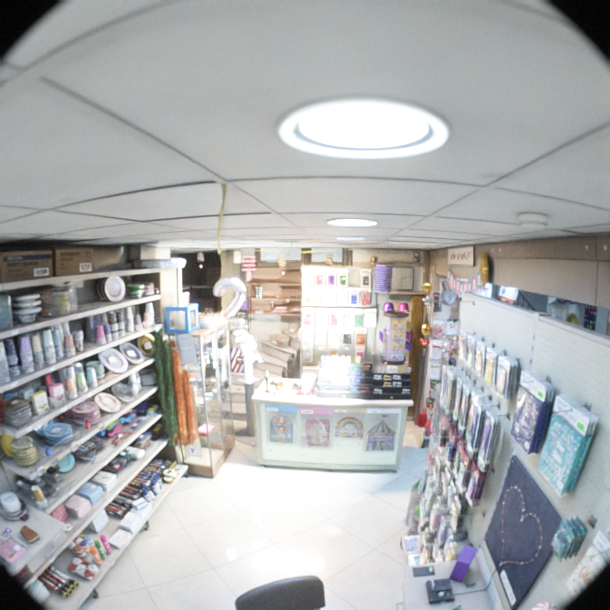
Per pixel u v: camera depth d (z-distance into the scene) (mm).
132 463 2744
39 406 1674
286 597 1351
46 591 1267
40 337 1901
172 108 342
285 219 1549
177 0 150
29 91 210
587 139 300
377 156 540
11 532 1156
